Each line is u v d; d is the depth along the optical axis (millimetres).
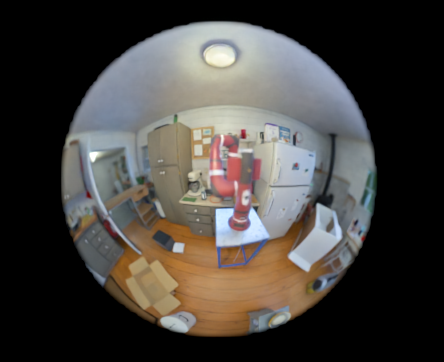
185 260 815
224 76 410
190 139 1325
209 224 1154
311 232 438
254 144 1272
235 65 242
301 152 566
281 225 913
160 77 243
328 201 752
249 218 682
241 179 502
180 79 376
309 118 635
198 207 1044
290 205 785
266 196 826
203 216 1093
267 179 818
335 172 704
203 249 1066
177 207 1327
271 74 238
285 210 814
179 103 858
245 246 1089
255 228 558
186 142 1189
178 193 1219
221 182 562
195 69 281
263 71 238
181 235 1307
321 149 975
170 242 975
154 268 439
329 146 795
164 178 1157
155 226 1376
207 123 1222
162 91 468
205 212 1062
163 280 327
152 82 256
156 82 284
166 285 275
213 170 563
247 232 532
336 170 660
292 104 566
